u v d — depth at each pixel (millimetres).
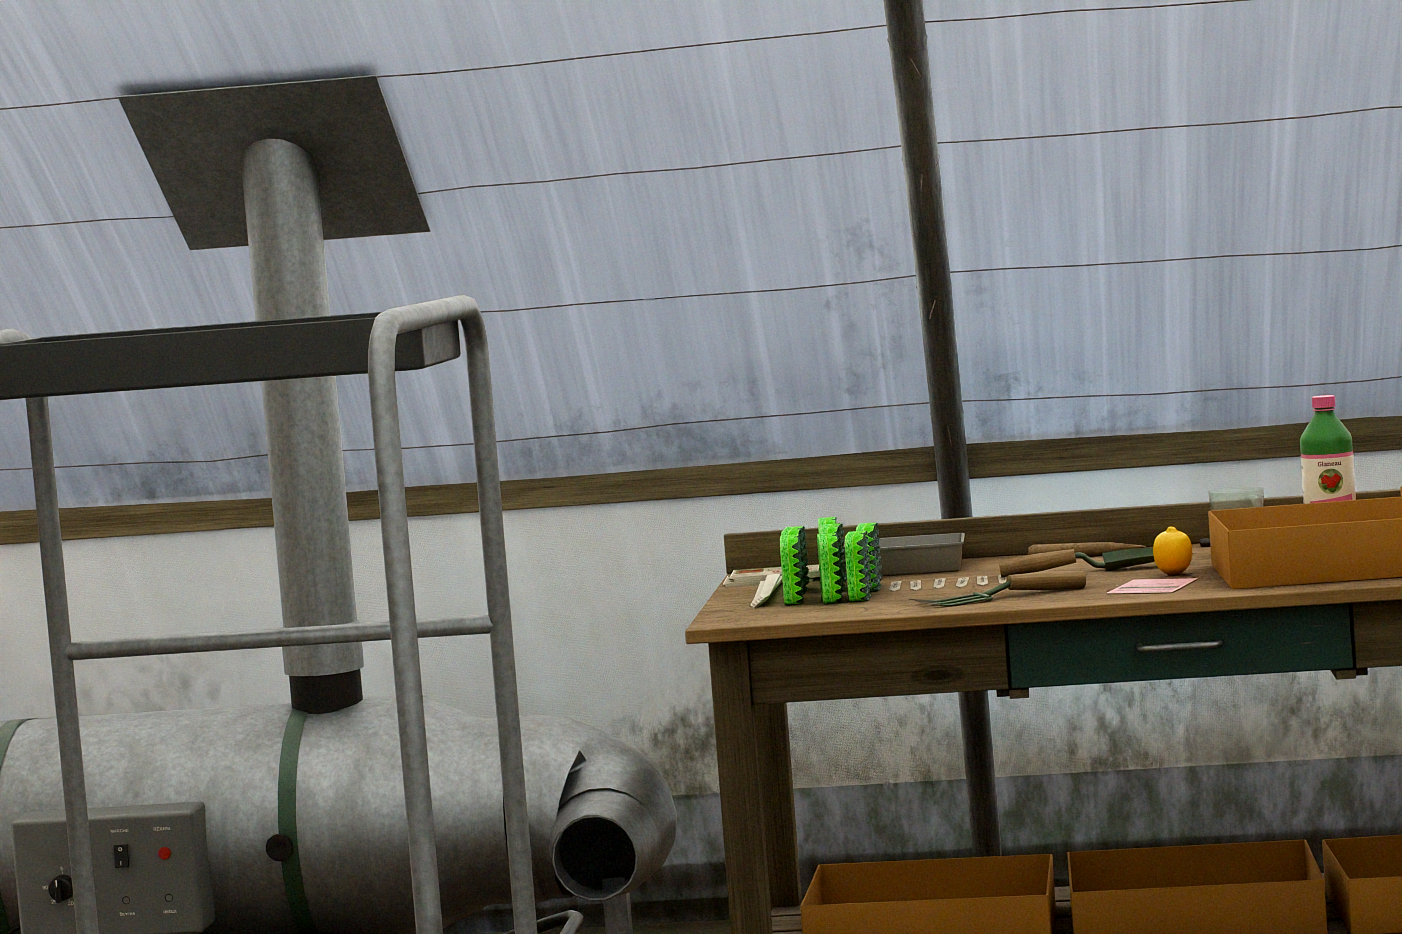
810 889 5006
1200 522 5212
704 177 5029
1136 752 6066
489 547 3518
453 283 5258
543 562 5819
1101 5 4653
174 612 5953
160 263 5221
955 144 4967
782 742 5249
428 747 4910
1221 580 4722
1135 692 5987
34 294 5294
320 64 4756
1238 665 4595
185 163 4960
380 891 4879
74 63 4754
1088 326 5332
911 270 5236
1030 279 5244
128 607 5948
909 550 5086
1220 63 4777
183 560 5856
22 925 4856
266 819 4872
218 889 4899
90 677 6068
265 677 6061
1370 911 4778
